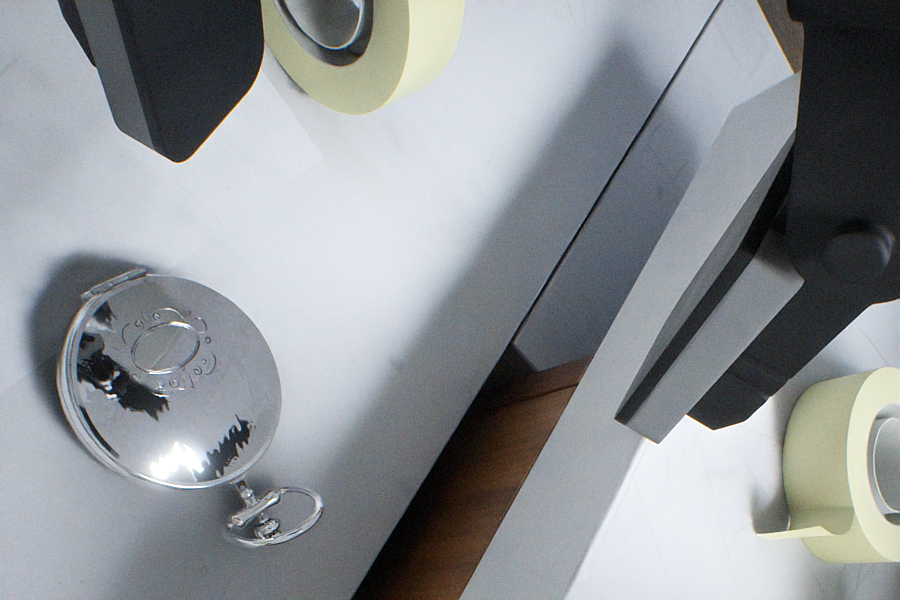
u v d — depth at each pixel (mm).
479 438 252
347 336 217
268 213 203
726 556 209
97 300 165
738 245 73
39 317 171
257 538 184
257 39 103
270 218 203
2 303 167
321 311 212
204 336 178
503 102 251
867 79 54
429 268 234
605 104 280
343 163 216
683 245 236
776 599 224
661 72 299
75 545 175
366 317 221
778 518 225
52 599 172
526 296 257
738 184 236
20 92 169
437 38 185
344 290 216
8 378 167
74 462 175
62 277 174
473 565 207
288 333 206
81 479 176
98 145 178
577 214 272
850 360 250
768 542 221
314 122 211
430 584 216
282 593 205
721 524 208
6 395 167
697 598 202
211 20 93
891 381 227
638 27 291
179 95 95
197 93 97
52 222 172
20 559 169
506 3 252
